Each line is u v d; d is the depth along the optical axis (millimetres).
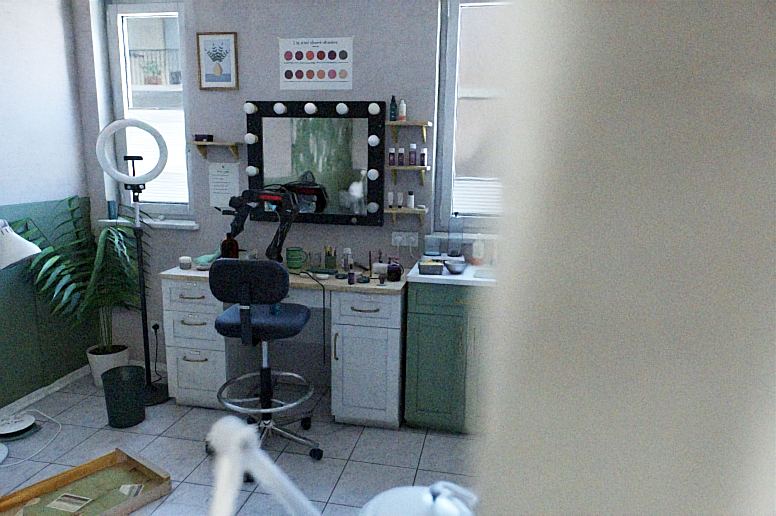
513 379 120
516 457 124
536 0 105
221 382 2986
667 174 107
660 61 103
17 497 2225
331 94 3056
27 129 3007
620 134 107
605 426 118
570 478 122
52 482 2326
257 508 2243
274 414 3040
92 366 3301
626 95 105
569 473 122
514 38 107
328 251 3133
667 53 103
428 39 2901
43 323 3177
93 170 3438
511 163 112
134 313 3577
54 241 3234
